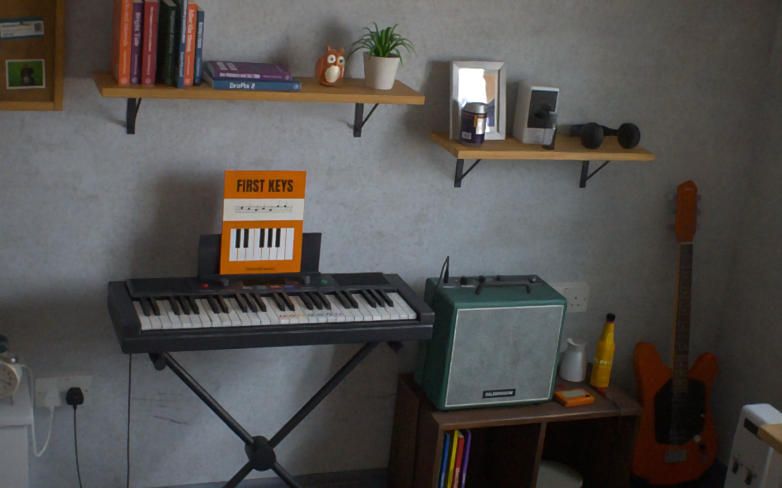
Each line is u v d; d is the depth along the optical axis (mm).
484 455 3693
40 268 3038
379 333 2968
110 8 2880
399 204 3333
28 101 2875
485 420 3270
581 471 3758
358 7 3099
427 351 3297
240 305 2925
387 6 3125
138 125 3002
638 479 3788
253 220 3040
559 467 3691
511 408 3358
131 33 2747
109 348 3177
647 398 3632
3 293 3026
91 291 3106
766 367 3655
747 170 3716
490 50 3271
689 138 3598
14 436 2797
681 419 3683
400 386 3484
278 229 3071
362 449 3566
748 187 3723
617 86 3449
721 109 3604
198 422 3345
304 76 3111
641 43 3429
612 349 3509
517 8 3256
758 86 3623
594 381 3545
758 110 3654
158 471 3353
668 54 3473
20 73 2844
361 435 3548
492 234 3471
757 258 3688
